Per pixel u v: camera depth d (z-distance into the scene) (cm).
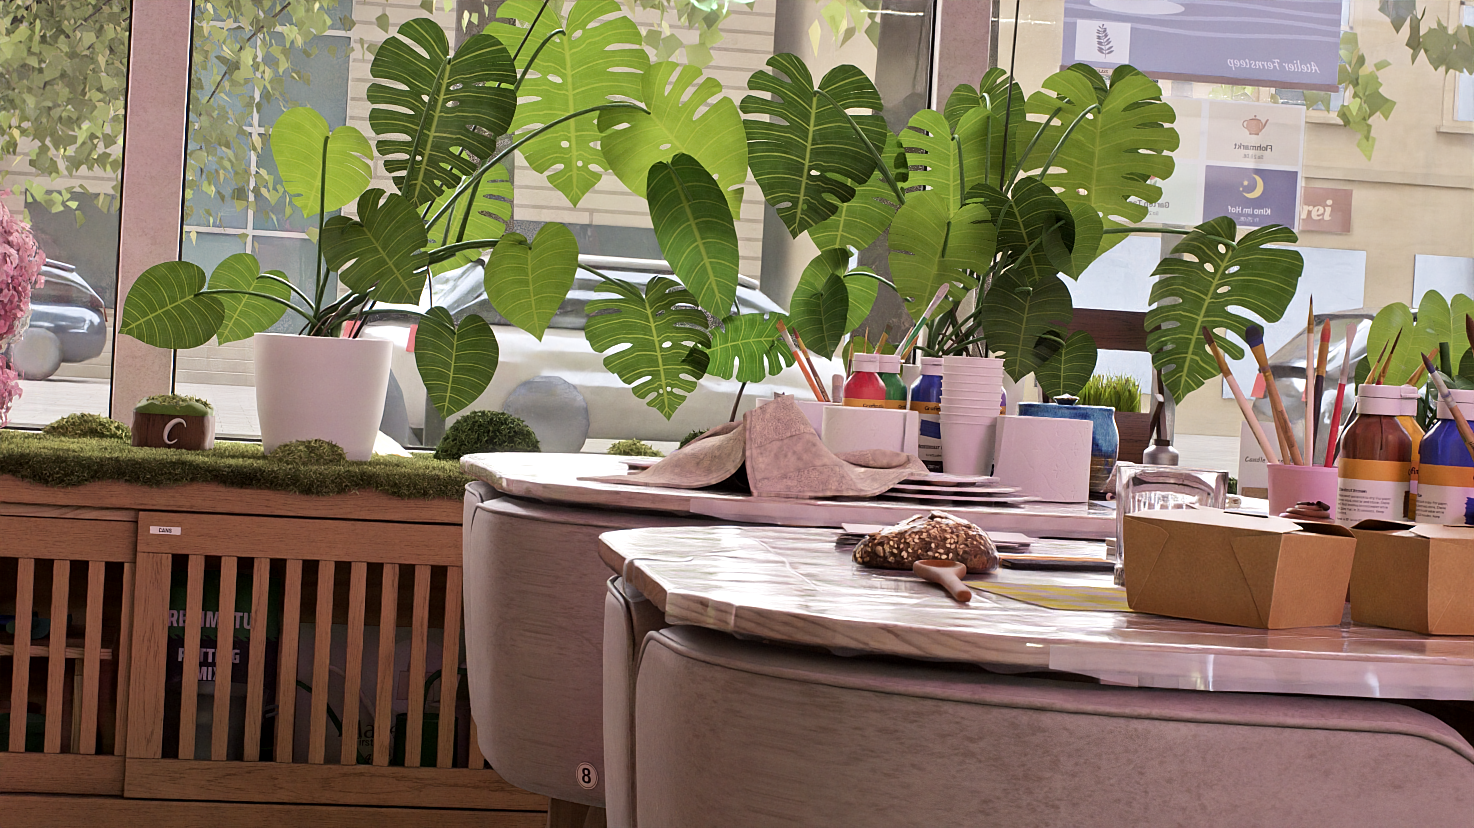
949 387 383.1
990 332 574.2
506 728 359.1
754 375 593.2
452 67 576.5
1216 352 267.9
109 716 569.6
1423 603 209.1
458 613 534.0
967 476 367.4
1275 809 189.6
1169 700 190.5
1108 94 600.5
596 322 585.3
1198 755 188.8
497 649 359.9
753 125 593.8
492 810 537.0
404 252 561.8
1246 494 613.1
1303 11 650.6
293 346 562.1
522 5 589.7
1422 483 232.9
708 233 587.8
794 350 408.1
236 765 528.2
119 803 525.4
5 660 566.1
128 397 610.3
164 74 609.3
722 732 203.8
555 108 598.0
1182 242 586.7
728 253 586.7
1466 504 231.1
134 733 525.2
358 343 564.0
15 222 563.5
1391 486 234.6
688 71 587.4
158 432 569.5
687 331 582.9
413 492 530.7
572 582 347.5
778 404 352.0
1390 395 235.5
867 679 195.3
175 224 610.7
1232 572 207.6
